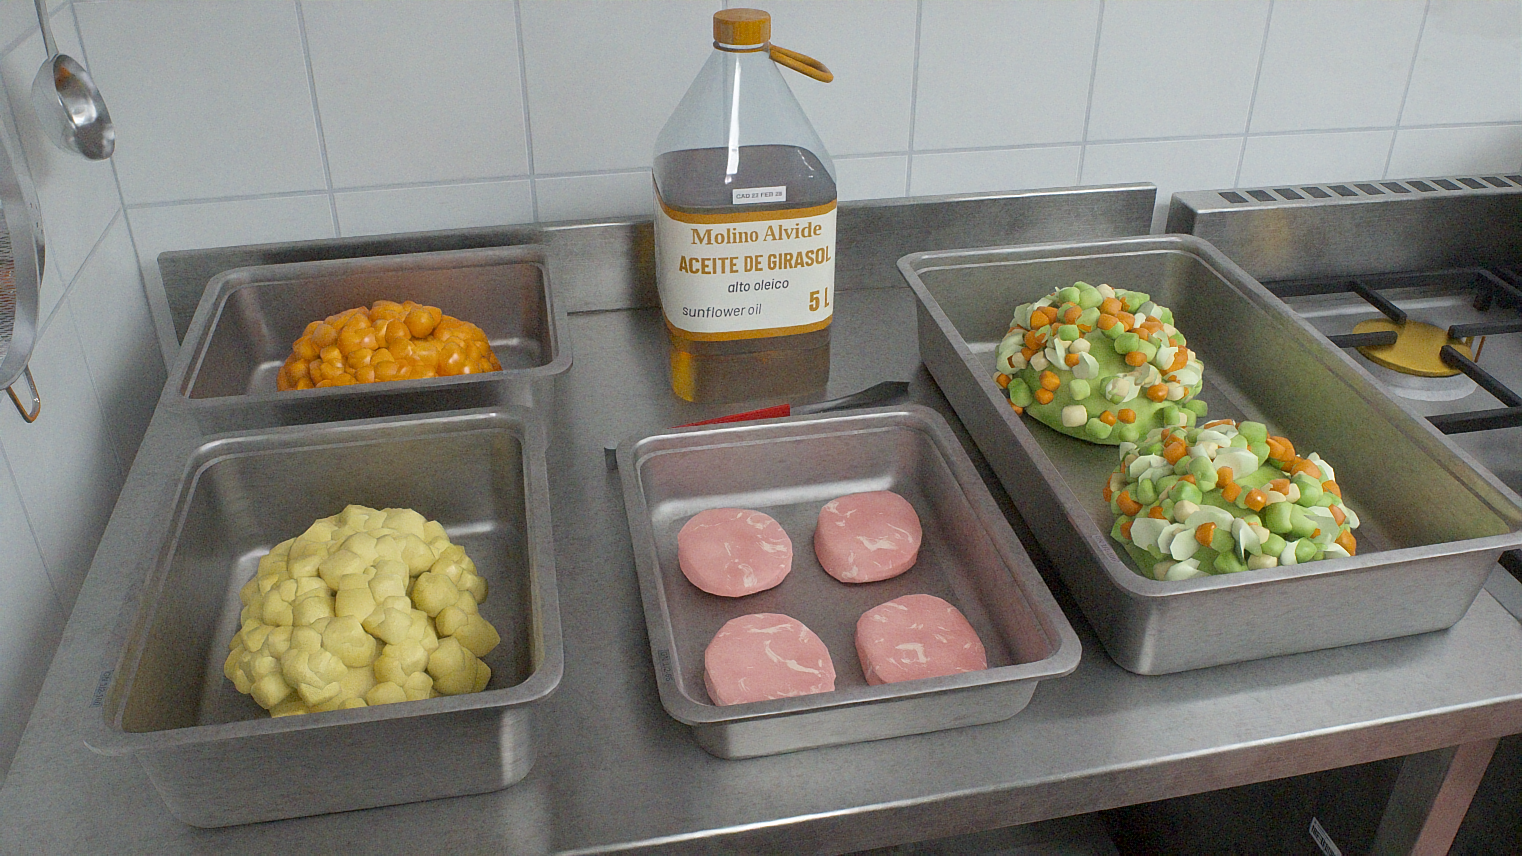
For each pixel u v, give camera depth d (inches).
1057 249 48.14
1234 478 35.69
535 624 29.80
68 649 33.80
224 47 44.76
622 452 37.90
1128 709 32.26
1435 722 32.31
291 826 28.74
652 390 46.24
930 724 31.02
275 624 30.71
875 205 51.72
